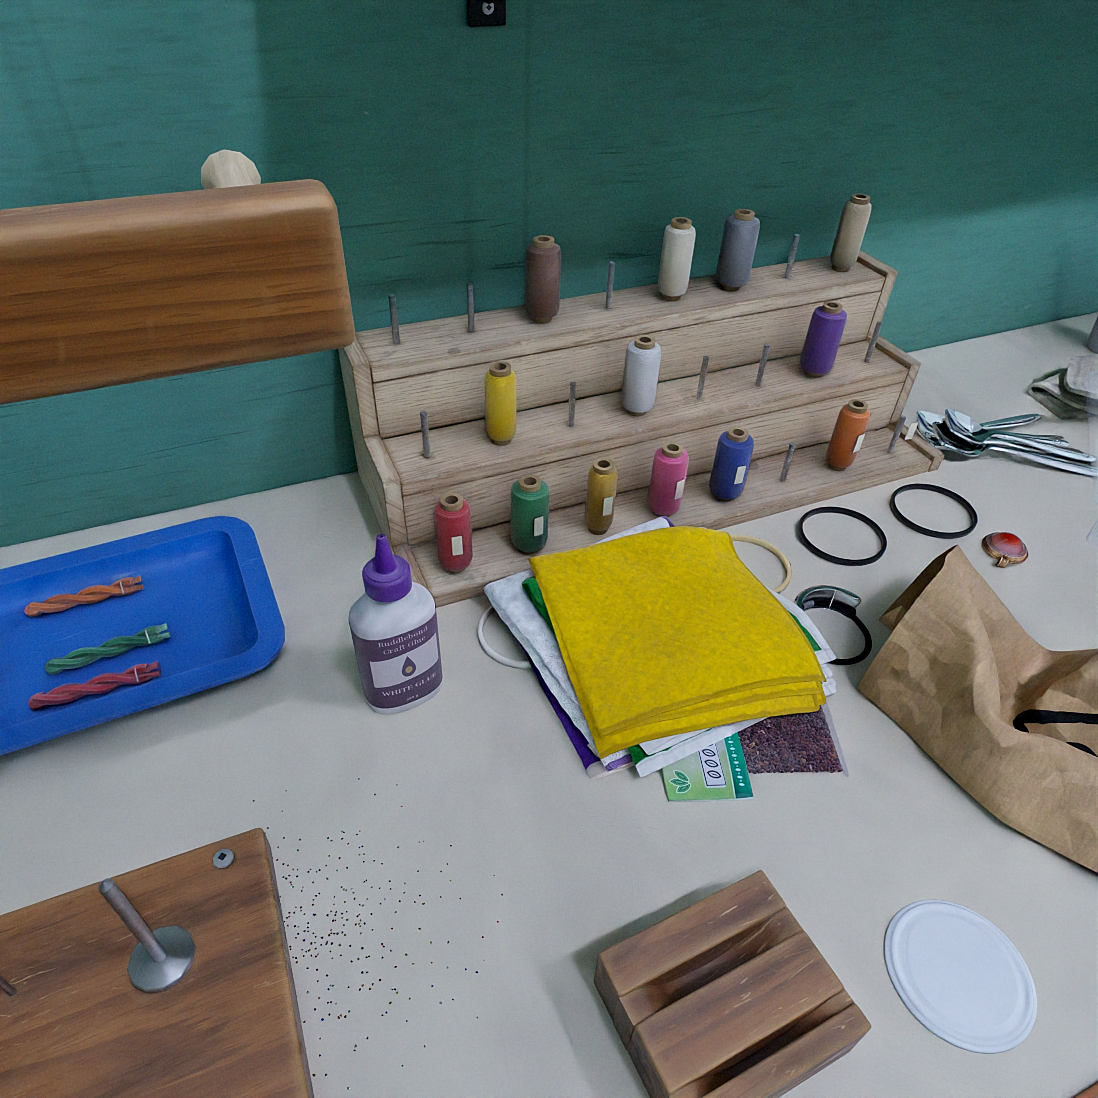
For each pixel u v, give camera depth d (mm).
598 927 386
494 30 494
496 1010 358
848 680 505
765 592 528
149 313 148
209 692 486
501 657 506
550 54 516
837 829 428
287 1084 316
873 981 371
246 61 454
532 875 405
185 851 410
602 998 360
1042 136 726
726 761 455
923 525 623
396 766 450
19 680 486
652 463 617
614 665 470
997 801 428
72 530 595
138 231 139
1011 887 406
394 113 502
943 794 446
